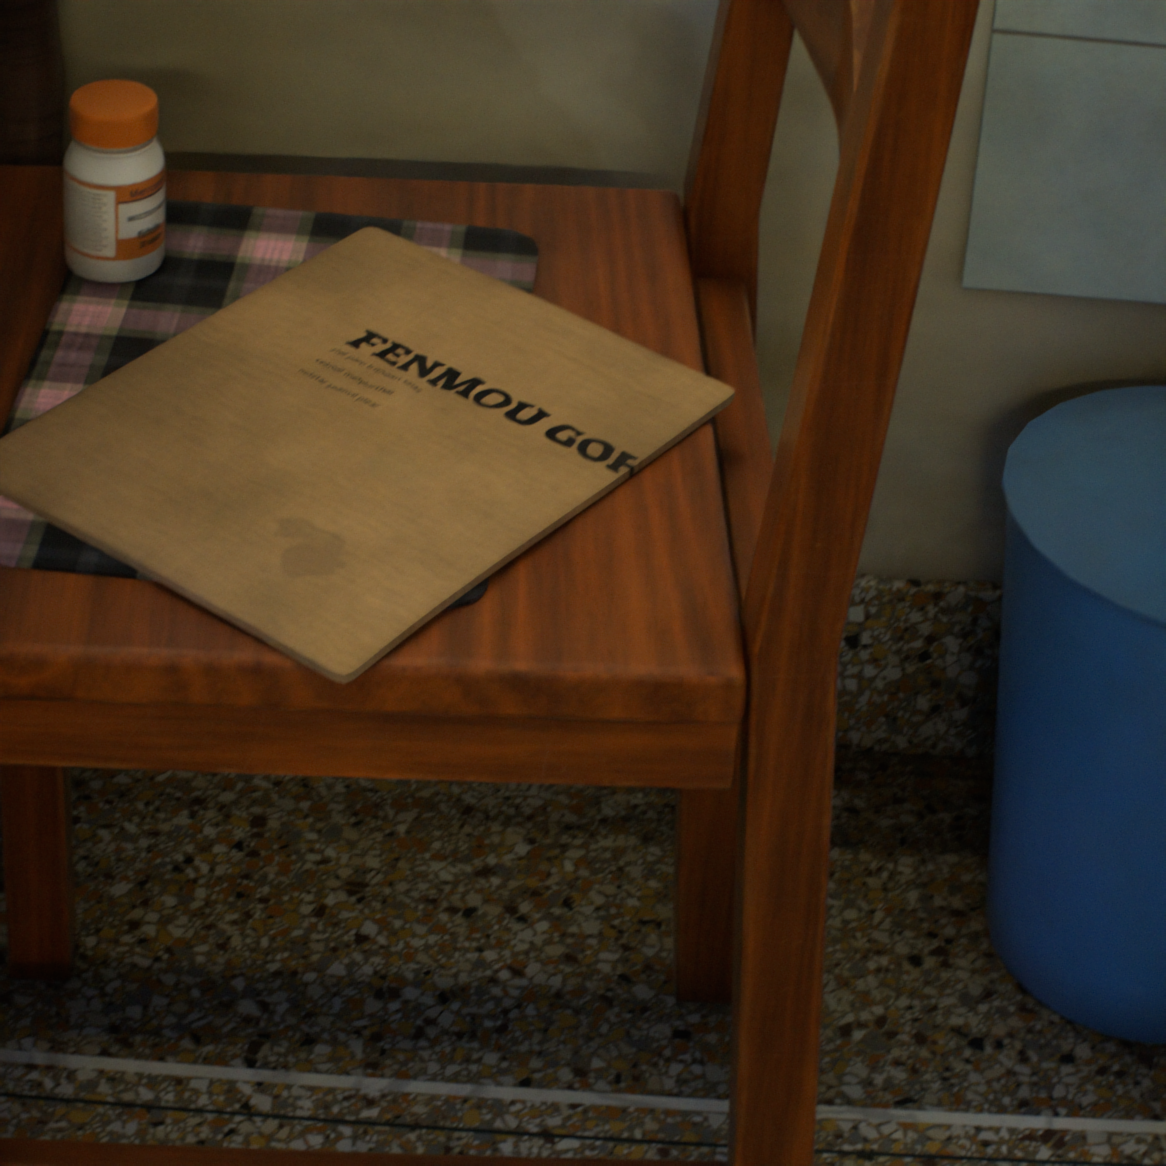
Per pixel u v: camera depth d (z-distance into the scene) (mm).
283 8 1742
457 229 1502
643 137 1777
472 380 1378
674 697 1223
